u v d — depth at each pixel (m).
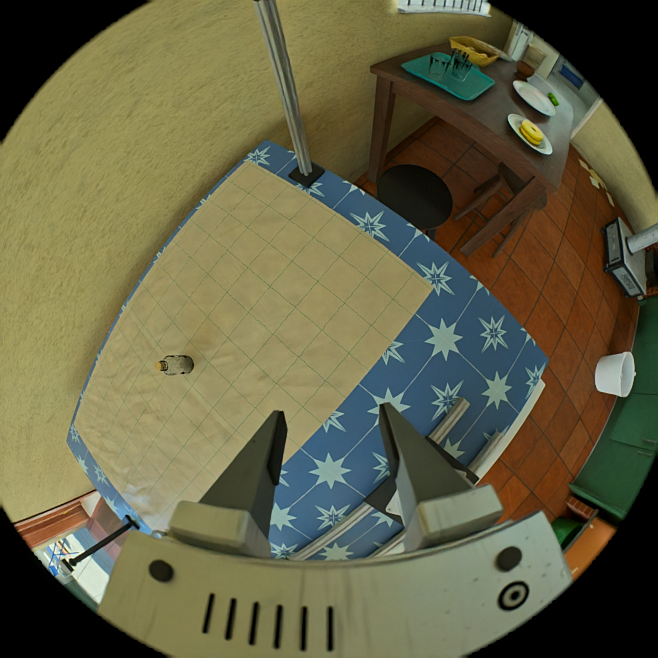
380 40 0.469
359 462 0.450
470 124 0.560
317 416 0.467
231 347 0.496
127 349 0.525
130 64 0.175
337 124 0.787
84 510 1.260
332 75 0.542
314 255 0.500
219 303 0.509
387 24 0.396
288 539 0.442
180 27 0.167
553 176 0.459
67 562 0.164
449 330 0.460
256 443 0.086
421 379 0.456
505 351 0.442
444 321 0.463
